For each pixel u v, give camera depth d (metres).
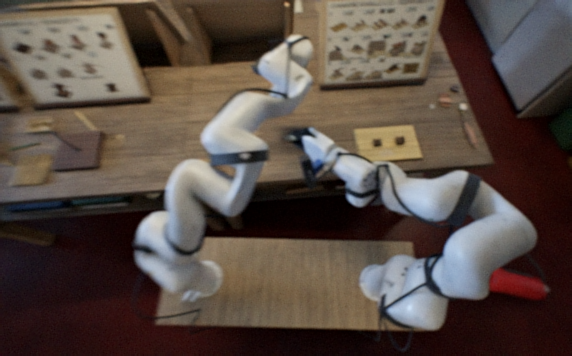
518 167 1.948
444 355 1.490
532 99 1.980
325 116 1.147
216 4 1.036
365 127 1.125
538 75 1.909
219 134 0.578
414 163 1.059
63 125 1.128
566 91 1.864
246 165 0.573
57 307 1.584
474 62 2.350
